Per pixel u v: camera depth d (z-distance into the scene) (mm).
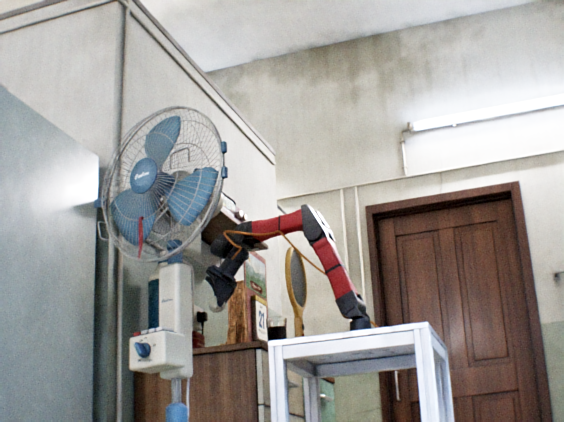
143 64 3196
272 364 2378
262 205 4238
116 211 2393
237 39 5690
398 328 2303
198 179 2257
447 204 5196
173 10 5334
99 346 2625
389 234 5303
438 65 5478
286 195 5532
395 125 5440
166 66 3397
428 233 5235
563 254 4823
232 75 5978
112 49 3000
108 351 2618
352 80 5650
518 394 4743
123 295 2770
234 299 2915
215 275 2718
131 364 2130
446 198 5156
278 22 5525
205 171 2255
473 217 5161
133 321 2804
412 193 5252
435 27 5576
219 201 2417
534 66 5257
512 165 5098
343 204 5366
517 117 5186
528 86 5227
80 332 2522
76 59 3042
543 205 4955
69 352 2447
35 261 2363
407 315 5110
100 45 3025
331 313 5171
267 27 5573
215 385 2630
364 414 4902
